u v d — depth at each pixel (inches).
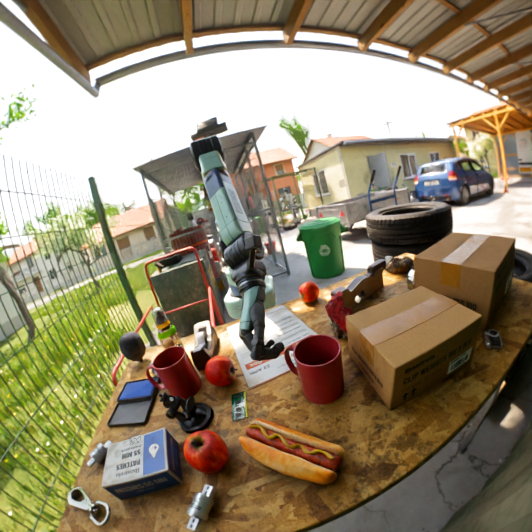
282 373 16.46
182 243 115.23
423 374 9.65
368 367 12.54
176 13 39.86
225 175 22.06
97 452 9.79
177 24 44.58
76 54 37.40
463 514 8.43
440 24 46.00
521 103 99.83
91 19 28.93
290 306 27.52
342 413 11.30
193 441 9.60
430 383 10.02
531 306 10.44
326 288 29.46
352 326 14.09
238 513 6.72
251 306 15.43
